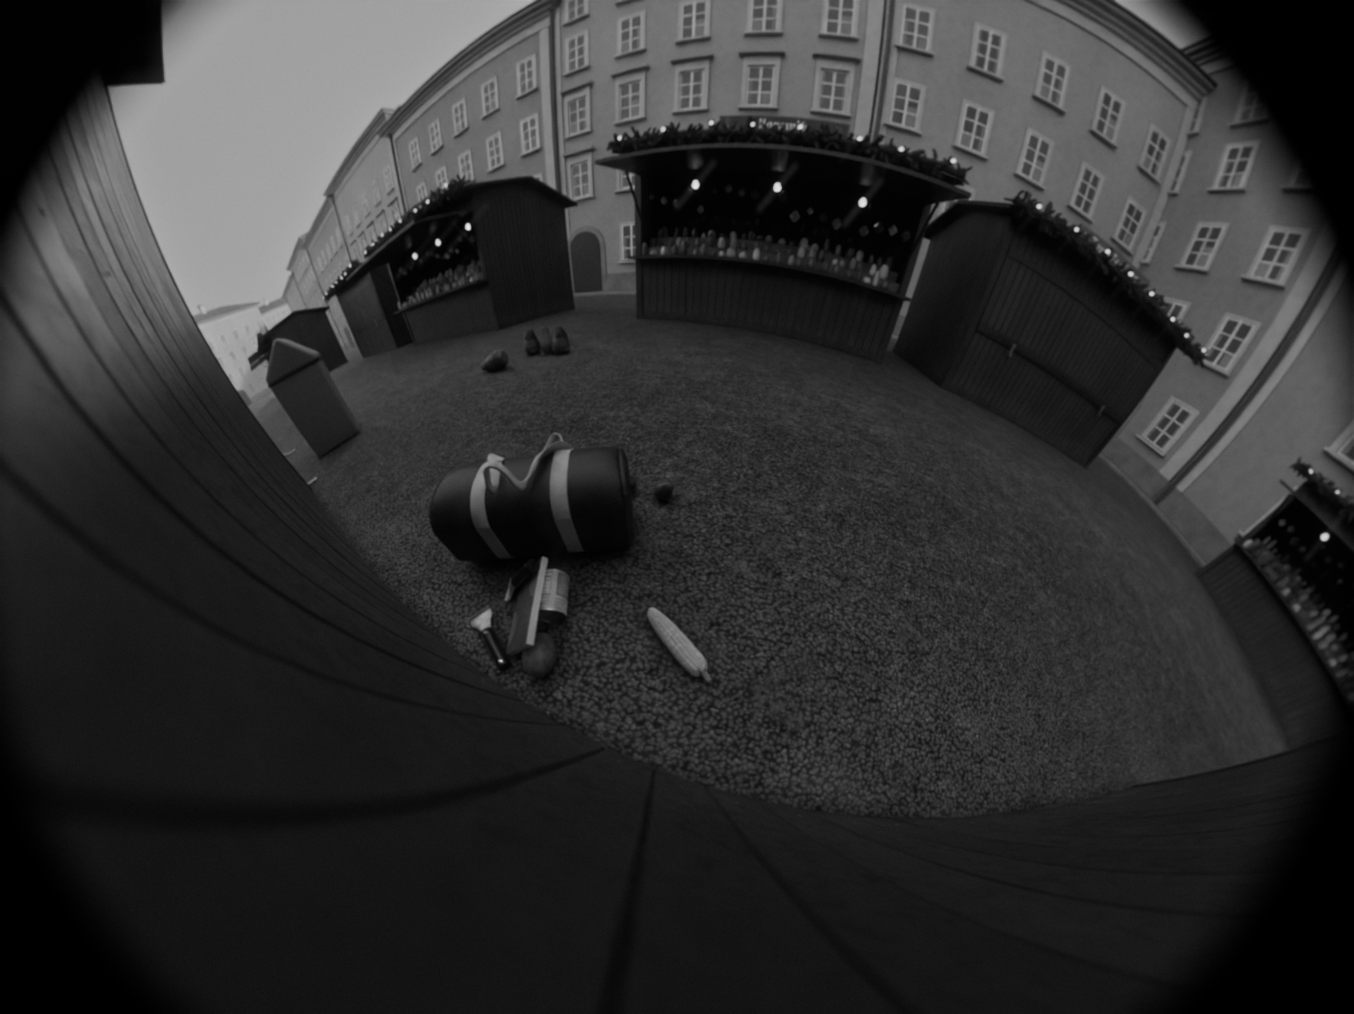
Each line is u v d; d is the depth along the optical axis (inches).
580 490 21.34
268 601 2.82
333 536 18.36
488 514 20.39
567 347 80.82
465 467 22.31
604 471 22.01
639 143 62.92
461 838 1.99
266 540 4.44
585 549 25.33
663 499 32.70
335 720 2.25
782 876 3.51
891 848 5.14
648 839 4.55
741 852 4.78
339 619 5.77
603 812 5.28
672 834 5.20
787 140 49.11
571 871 2.40
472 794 3.38
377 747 2.56
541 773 6.41
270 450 17.28
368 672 4.71
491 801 3.37
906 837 6.10
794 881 3.25
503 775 4.71
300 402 34.35
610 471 22.14
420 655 10.19
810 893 2.71
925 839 5.54
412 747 3.35
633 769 12.20
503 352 71.39
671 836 5.04
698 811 8.04
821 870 3.77
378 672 5.20
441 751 3.99
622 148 65.84
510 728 8.96
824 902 2.33
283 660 2.20
